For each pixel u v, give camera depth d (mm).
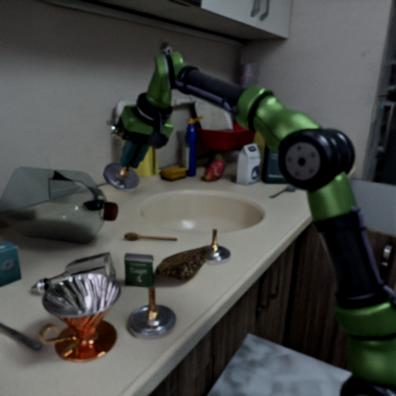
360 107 1720
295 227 1029
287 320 1428
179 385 703
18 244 887
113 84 1242
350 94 1730
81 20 1086
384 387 399
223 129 1781
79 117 1148
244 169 1441
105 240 921
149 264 695
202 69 1692
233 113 489
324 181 414
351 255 417
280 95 1920
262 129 474
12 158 984
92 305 576
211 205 1385
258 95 475
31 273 755
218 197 1371
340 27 1684
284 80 1889
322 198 425
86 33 1110
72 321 498
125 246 890
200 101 1650
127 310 639
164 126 679
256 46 1928
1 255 687
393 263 1111
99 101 1204
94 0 1085
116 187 745
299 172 431
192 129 1523
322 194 424
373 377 403
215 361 866
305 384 721
